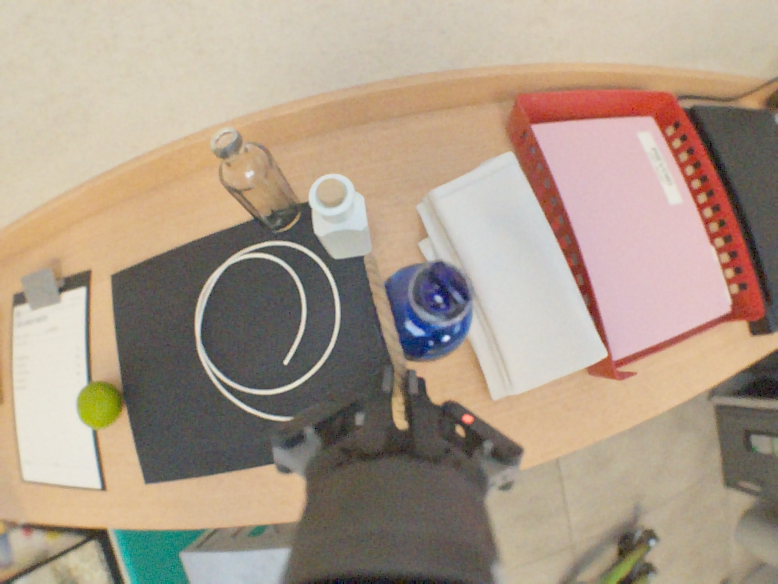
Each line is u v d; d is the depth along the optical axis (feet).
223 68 0.977
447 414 0.612
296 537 0.297
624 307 1.166
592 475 3.833
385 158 1.395
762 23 0.918
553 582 3.556
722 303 1.163
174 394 1.210
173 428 1.185
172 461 1.159
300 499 1.152
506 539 3.707
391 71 1.216
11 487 1.110
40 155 0.941
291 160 1.401
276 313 1.267
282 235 1.323
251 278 1.293
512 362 1.093
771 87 1.349
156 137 1.165
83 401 1.016
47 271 1.230
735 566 3.376
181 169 1.346
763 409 3.035
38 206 1.191
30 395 1.198
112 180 1.220
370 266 0.780
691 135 1.223
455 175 1.378
